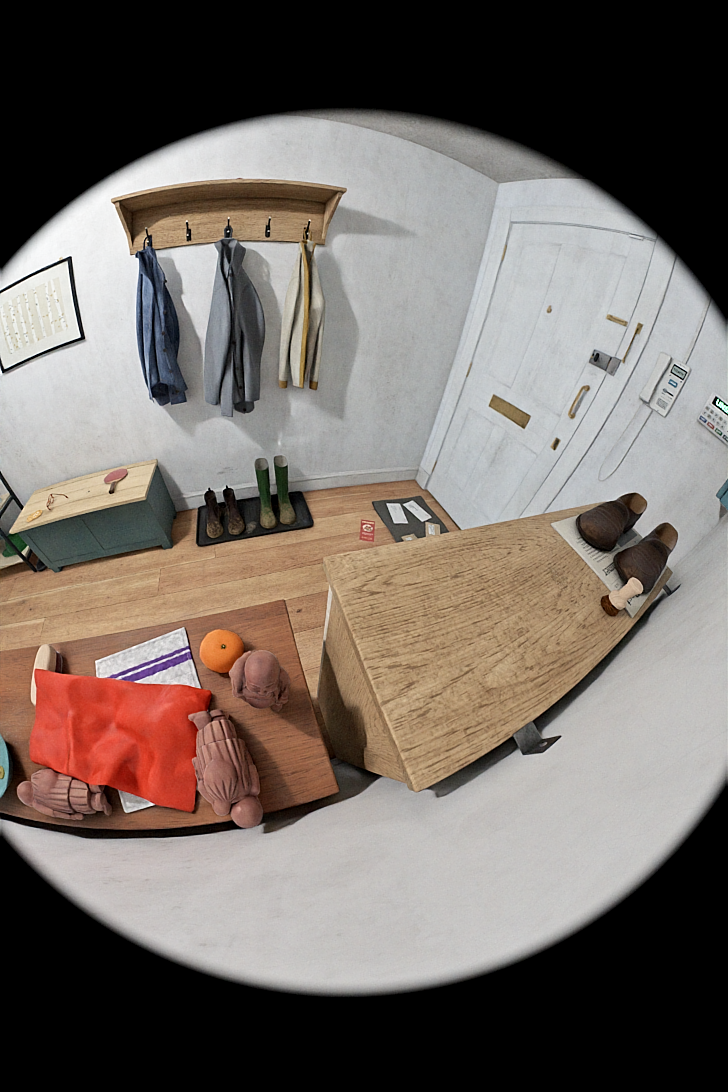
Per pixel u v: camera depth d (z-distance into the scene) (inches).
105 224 16.55
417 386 64.89
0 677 10.53
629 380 26.03
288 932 2.13
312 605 54.77
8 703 9.72
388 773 10.48
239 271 31.94
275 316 42.89
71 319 26.40
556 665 10.16
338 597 11.69
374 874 3.89
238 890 3.81
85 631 42.93
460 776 8.92
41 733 8.74
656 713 3.87
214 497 63.15
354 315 47.01
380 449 77.73
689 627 6.26
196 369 45.40
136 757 10.49
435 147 17.10
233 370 43.53
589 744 5.20
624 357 24.53
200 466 62.44
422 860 3.91
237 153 15.00
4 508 38.25
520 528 16.51
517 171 16.86
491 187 24.79
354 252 36.40
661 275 12.13
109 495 45.22
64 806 6.46
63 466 45.97
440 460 77.57
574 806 3.13
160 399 44.89
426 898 2.52
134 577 53.39
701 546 17.67
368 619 11.06
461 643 10.68
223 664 14.08
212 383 44.94
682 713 2.94
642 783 2.28
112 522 48.27
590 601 12.88
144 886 3.38
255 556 61.57
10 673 11.07
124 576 53.12
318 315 41.02
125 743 10.58
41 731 8.82
